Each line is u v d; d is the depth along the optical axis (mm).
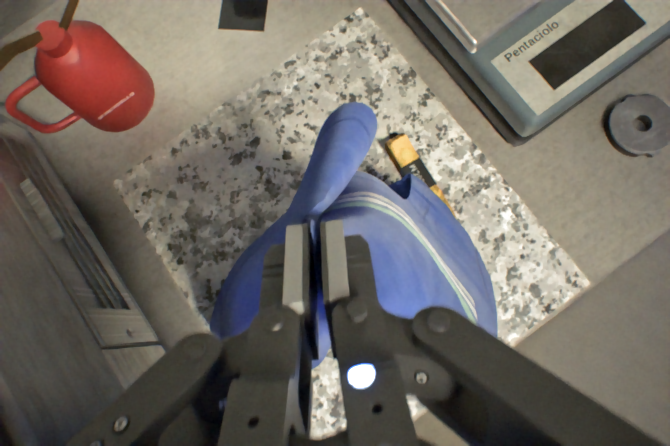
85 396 336
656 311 1342
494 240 515
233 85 568
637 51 470
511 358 113
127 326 460
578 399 104
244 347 131
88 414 327
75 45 466
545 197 519
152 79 577
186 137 560
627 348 1332
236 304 292
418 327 123
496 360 113
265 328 128
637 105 516
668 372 1314
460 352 116
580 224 512
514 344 500
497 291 506
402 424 98
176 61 578
